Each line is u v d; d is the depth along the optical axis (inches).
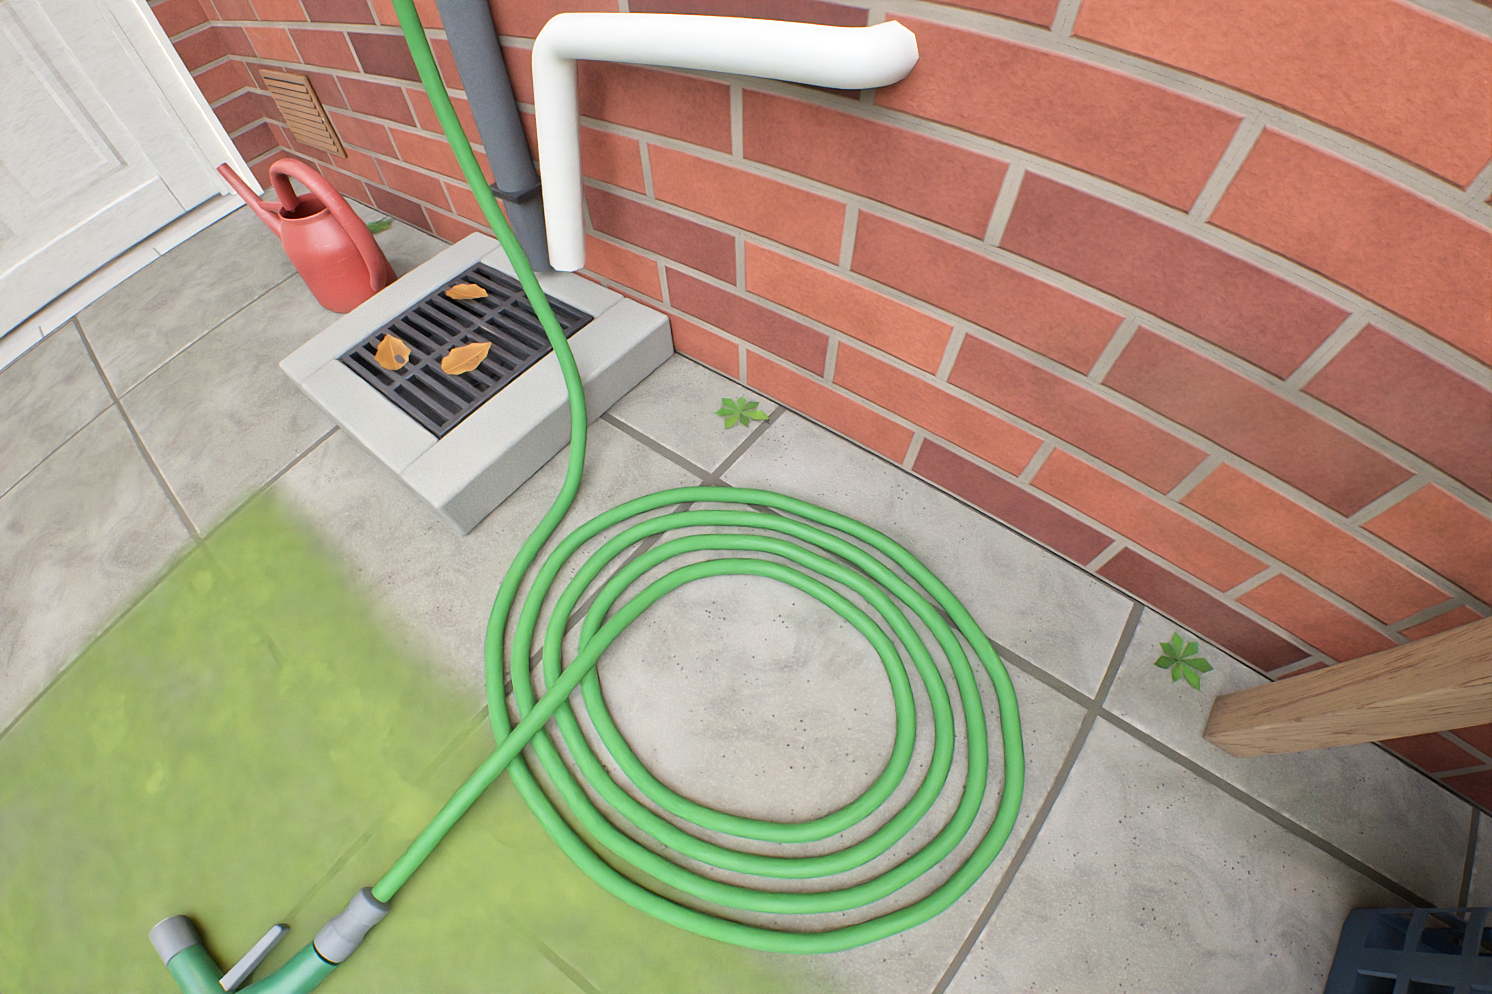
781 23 12.30
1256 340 12.23
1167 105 9.97
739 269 22.37
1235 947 14.74
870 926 15.69
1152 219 11.95
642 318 27.27
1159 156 10.83
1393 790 16.79
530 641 21.26
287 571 23.20
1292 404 12.63
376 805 18.11
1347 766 17.52
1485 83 6.10
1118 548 20.55
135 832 16.93
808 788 18.65
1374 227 8.88
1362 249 9.30
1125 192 11.90
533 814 18.12
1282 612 17.22
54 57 28.68
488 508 24.35
